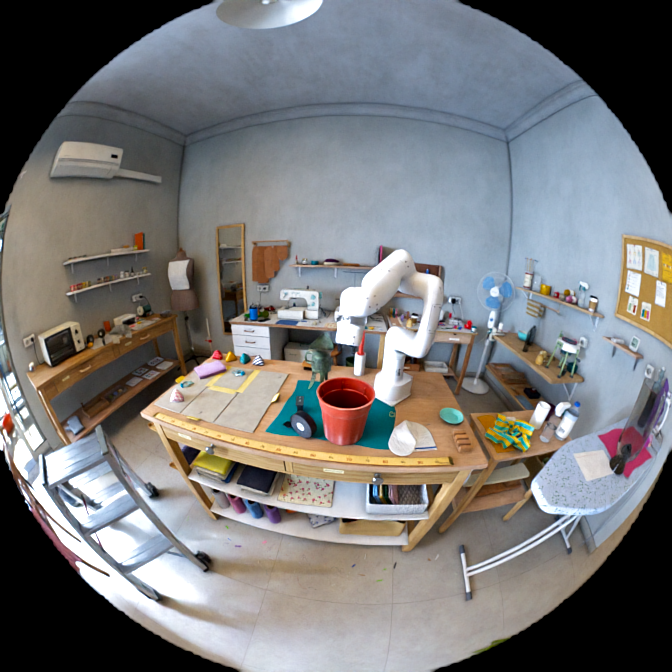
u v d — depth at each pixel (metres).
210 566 0.634
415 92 1.329
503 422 0.773
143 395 1.908
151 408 0.667
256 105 1.608
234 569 0.659
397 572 0.701
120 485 0.700
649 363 0.390
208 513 0.905
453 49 0.582
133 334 1.511
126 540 0.542
